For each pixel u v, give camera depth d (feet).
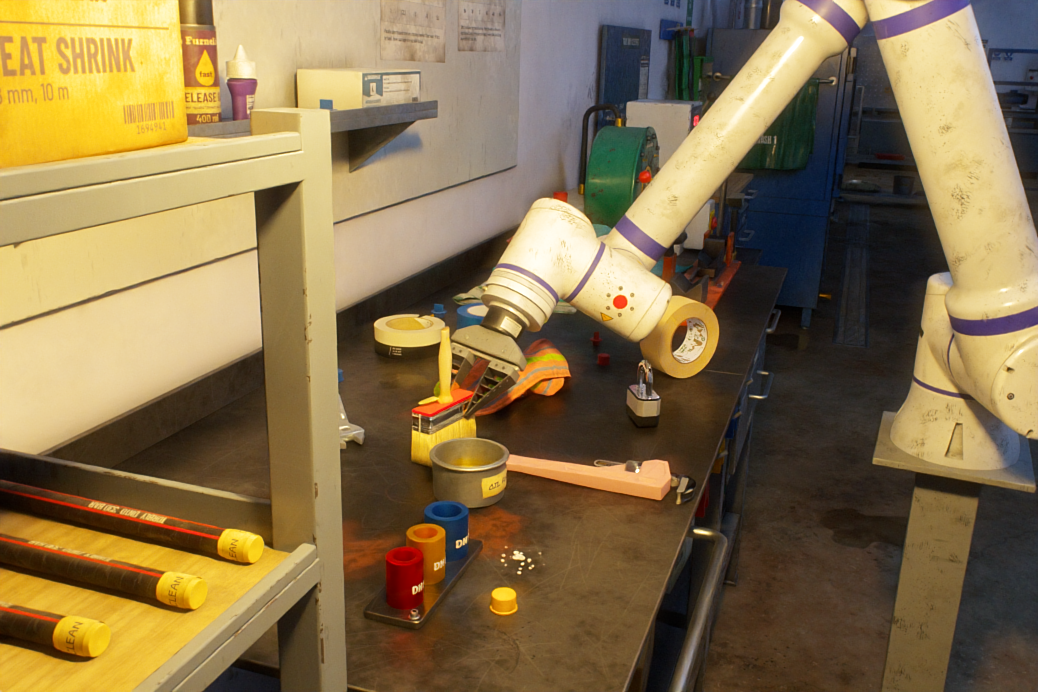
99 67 1.722
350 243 5.855
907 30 4.005
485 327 4.350
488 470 3.711
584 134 9.424
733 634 8.121
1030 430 4.408
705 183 4.682
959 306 4.417
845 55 15.745
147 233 4.066
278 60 4.815
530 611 3.084
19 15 1.510
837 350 16.014
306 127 2.073
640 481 3.902
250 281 4.911
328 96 4.857
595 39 10.488
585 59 10.214
